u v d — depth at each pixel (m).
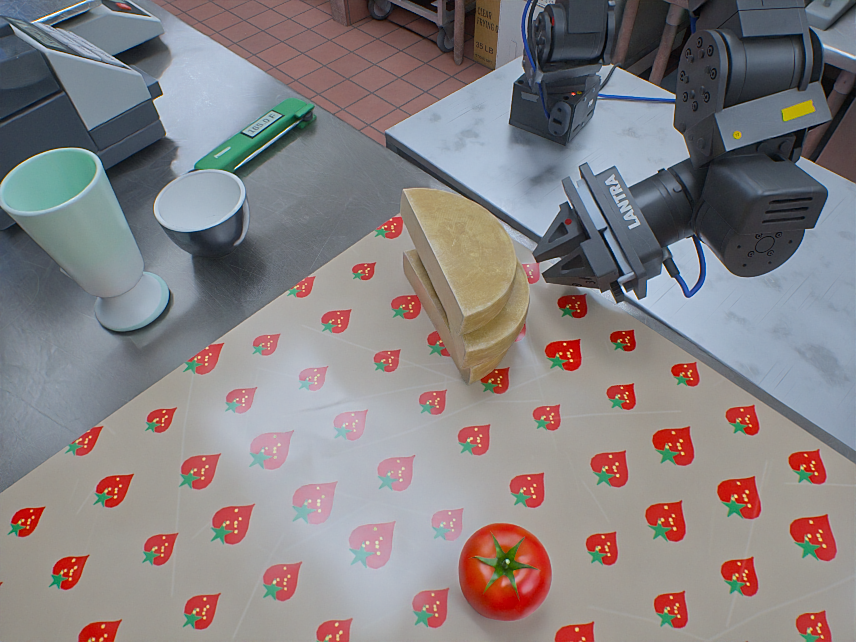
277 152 0.661
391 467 0.432
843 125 1.352
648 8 1.892
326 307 0.524
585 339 0.497
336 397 0.469
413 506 0.414
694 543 0.394
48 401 0.473
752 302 0.646
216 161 0.624
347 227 0.585
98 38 0.755
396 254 0.561
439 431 0.449
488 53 2.341
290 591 0.382
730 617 0.365
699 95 0.392
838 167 1.417
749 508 0.407
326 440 0.447
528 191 0.763
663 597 0.374
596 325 0.505
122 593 0.382
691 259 0.686
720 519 0.403
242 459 0.439
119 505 0.419
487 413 0.457
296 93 0.732
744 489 0.415
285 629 0.368
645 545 0.394
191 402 0.469
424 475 0.428
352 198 0.611
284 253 0.566
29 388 0.480
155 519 0.412
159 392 0.475
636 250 0.430
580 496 0.416
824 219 0.722
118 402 0.471
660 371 0.476
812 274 0.668
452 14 2.300
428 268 0.461
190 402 0.469
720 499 0.411
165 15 0.872
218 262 0.561
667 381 0.470
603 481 0.422
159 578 0.388
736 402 0.457
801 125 0.373
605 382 0.471
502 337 0.438
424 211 0.468
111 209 0.433
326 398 0.468
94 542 0.403
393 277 0.543
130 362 0.494
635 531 0.400
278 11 2.731
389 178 0.629
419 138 0.836
